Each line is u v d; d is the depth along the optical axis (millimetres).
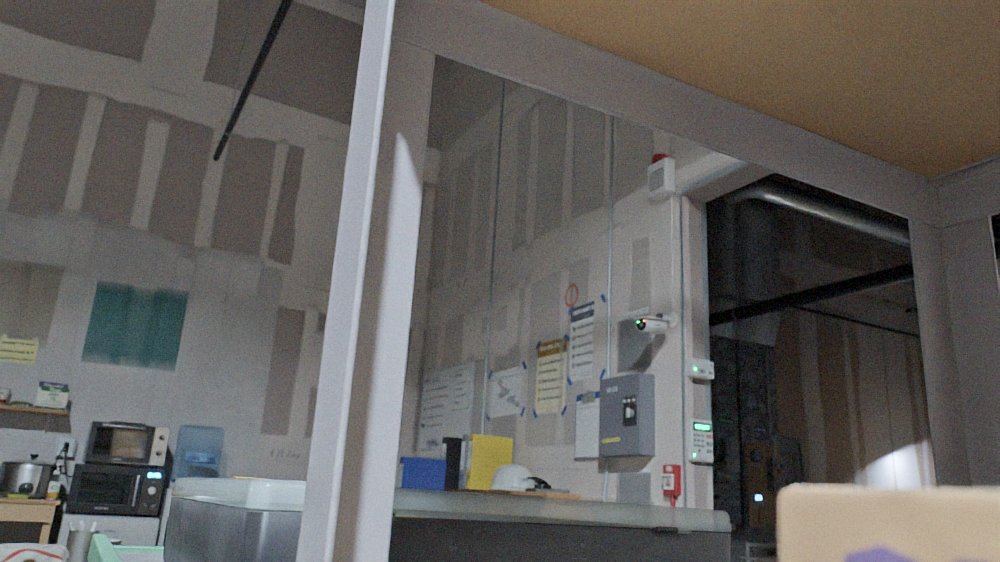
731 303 6965
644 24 410
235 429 5013
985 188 541
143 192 5076
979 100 462
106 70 5141
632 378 3379
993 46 410
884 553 128
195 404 4930
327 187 5722
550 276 4351
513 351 4571
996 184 535
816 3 385
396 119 364
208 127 5390
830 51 423
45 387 4390
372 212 346
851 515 135
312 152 5729
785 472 7237
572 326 4047
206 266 5163
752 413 6890
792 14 394
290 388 5249
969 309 538
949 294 553
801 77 450
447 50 384
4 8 4923
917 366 8734
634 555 524
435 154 6250
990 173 540
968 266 545
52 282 4695
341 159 5830
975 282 538
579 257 4115
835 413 7879
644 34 418
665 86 455
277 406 5179
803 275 8133
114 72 5164
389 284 342
